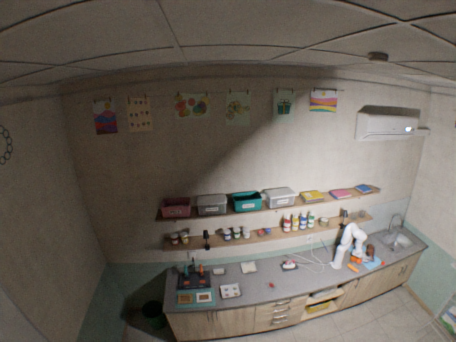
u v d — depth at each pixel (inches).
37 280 40.47
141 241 84.29
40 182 49.70
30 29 12.29
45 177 52.32
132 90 65.03
